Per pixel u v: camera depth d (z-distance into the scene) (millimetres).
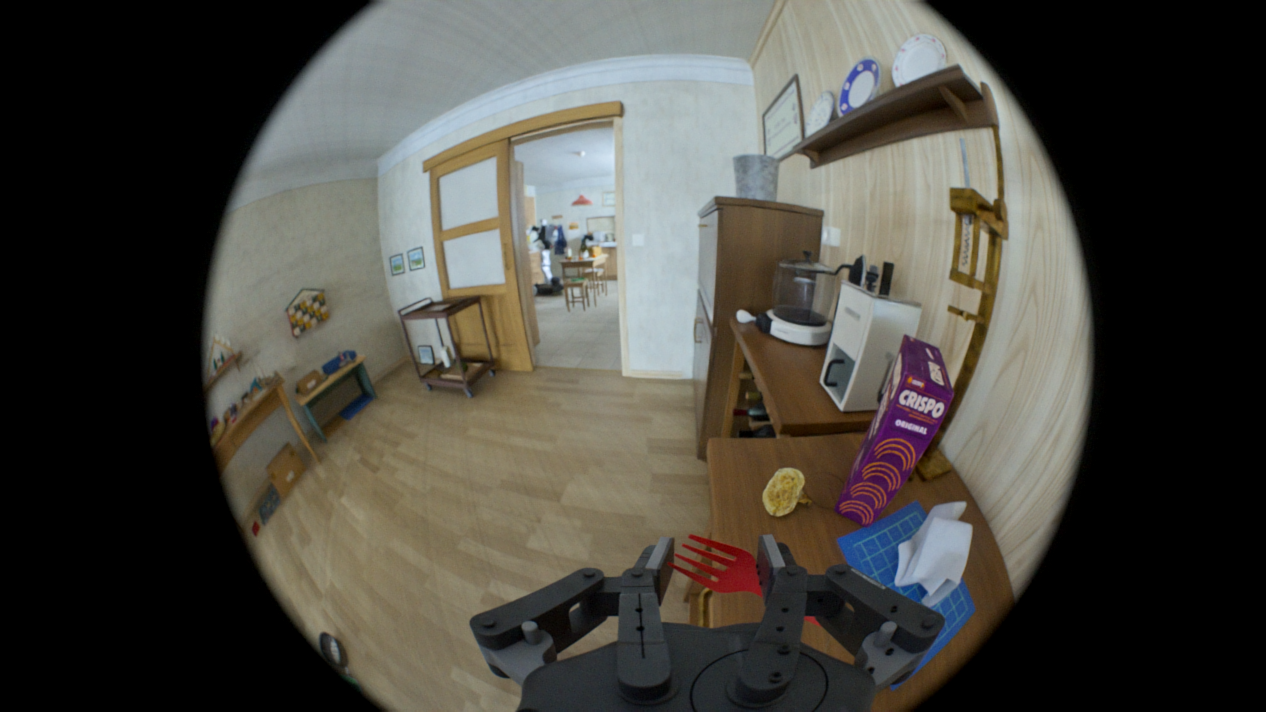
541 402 1947
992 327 191
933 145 221
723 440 417
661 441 1591
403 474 1139
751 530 267
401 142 1397
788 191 1095
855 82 351
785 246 883
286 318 836
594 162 4240
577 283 3841
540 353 2726
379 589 453
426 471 1210
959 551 89
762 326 817
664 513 1135
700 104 1337
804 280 645
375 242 1878
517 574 795
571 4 518
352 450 1163
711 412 1228
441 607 540
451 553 800
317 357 1265
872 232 543
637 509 1158
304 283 1015
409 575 608
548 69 1167
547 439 1589
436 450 1384
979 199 108
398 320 2370
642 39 928
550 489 1243
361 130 794
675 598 752
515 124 1414
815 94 598
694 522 1081
